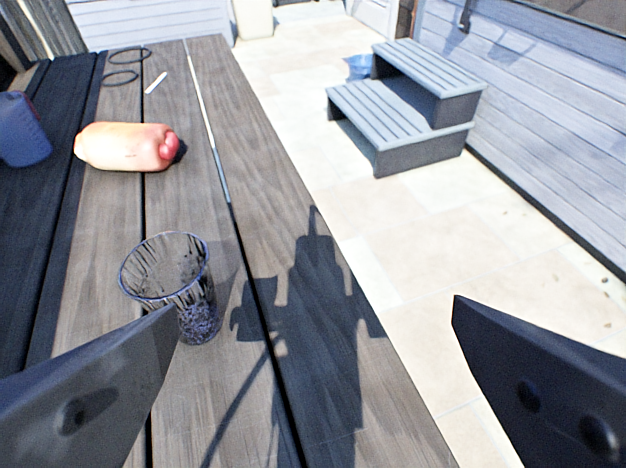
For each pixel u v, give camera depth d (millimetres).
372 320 332
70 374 60
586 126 1345
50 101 687
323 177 1927
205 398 286
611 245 1378
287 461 254
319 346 315
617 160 1276
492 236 1588
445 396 1112
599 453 53
